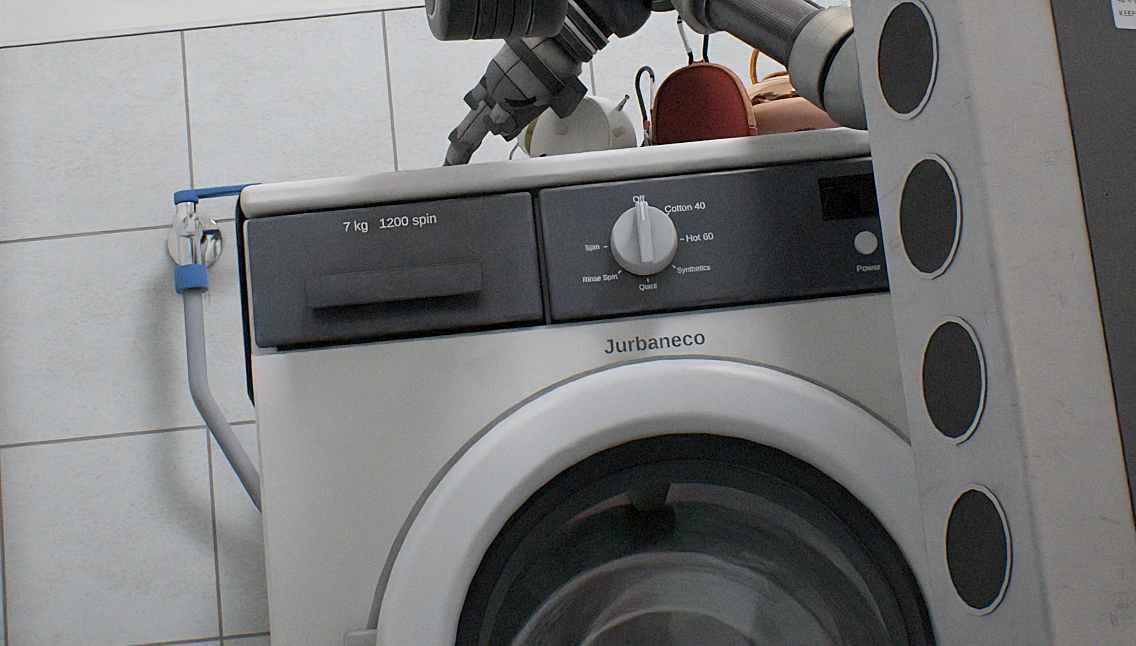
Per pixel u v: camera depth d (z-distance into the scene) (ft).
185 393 9.134
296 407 7.078
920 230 5.327
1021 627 4.978
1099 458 5.042
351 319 7.125
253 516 9.013
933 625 6.767
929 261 5.294
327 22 9.498
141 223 9.304
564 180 7.229
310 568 6.959
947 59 5.257
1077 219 5.185
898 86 5.416
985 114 5.184
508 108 7.573
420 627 6.764
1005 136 5.185
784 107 7.640
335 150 9.365
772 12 7.188
